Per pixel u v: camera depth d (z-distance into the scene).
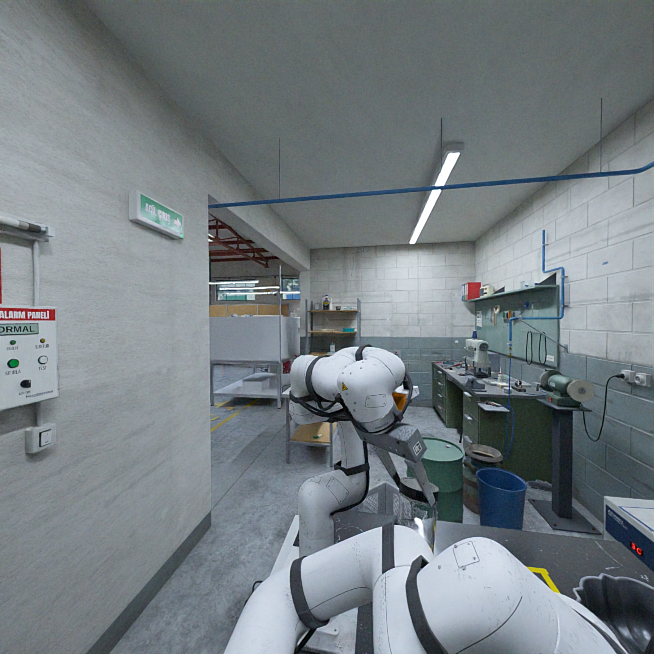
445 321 4.782
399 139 2.057
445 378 3.911
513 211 3.384
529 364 2.937
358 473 0.675
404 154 2.243
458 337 4.753
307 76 1.524
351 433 0.698
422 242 4.777
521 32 1.296
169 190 1.646
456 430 3.822
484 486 1.902
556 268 2.516
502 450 2.628
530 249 3.014
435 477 1.820
